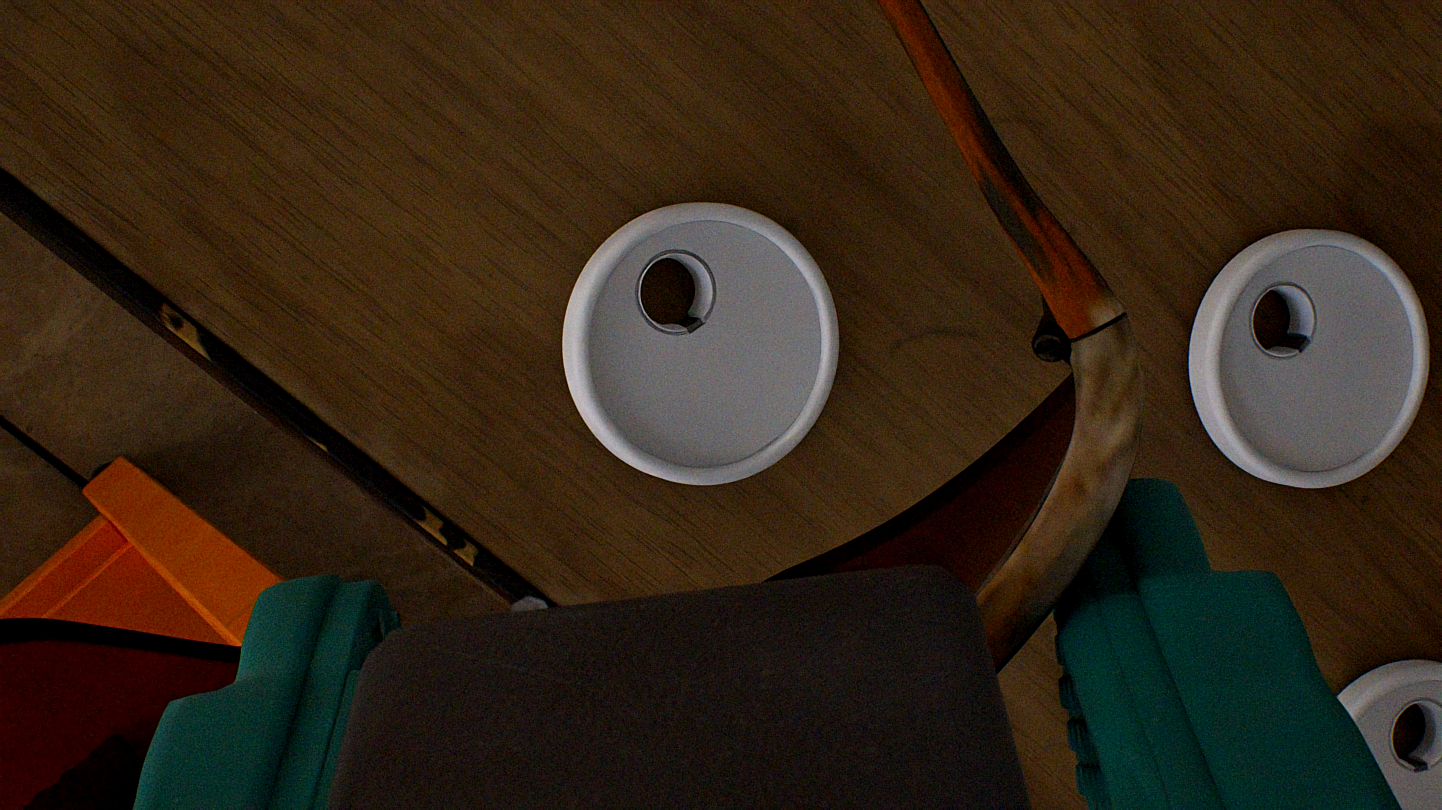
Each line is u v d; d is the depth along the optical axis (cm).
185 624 118.9
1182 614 19.5
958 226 39.3
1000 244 39.5
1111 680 19.0
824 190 38.5
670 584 38.2
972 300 39.5
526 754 12.0
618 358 37.0
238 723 19.8
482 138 36.8
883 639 12.6
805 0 38.2
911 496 39.4
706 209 37.1
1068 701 22.8
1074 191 39.9
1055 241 19.8
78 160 35.0
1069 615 20.3
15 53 34.6
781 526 38.7
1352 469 40.9
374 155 36.3
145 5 35.1
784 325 37.8
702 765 11.6
